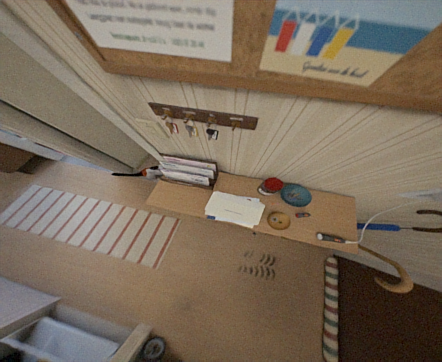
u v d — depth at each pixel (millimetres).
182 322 967
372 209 684
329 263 1069
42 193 1434
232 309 995
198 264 1125
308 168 416
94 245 1199
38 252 1185
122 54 194
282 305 1000
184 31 152
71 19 163
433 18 108
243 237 1213
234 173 623
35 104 700
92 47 190
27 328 894
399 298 684
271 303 1006
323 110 216
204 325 959
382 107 191
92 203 1375
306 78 171
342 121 228
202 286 1059
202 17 137
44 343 863
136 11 144
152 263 1130
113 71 220
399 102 169
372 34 123
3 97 611
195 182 563
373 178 386
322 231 494
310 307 993
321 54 144
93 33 174
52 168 1581
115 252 1172
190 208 540
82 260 1152
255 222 499
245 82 189
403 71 143
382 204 579
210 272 1099
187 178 541
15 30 194
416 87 154
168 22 147
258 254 1151
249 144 360
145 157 1572
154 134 414
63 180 1506
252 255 1148
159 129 378
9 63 592
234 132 324
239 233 1229
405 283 407
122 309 1005
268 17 128
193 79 202
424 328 581
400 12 109
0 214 1339
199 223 1274
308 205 538
